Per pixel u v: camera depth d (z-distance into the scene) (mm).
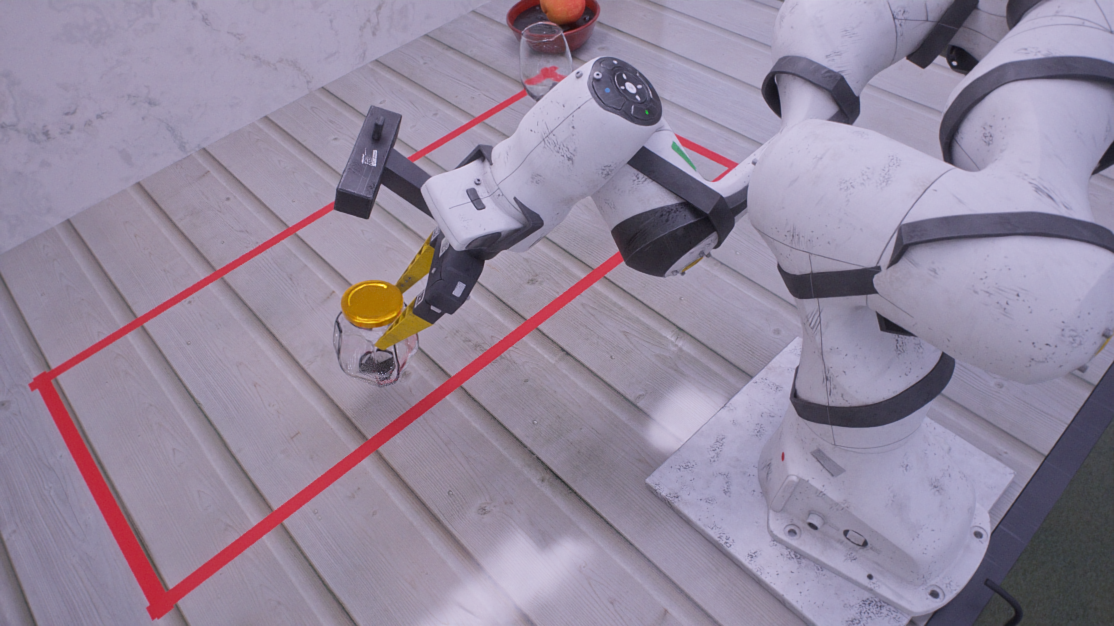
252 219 1153
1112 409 790
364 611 724
